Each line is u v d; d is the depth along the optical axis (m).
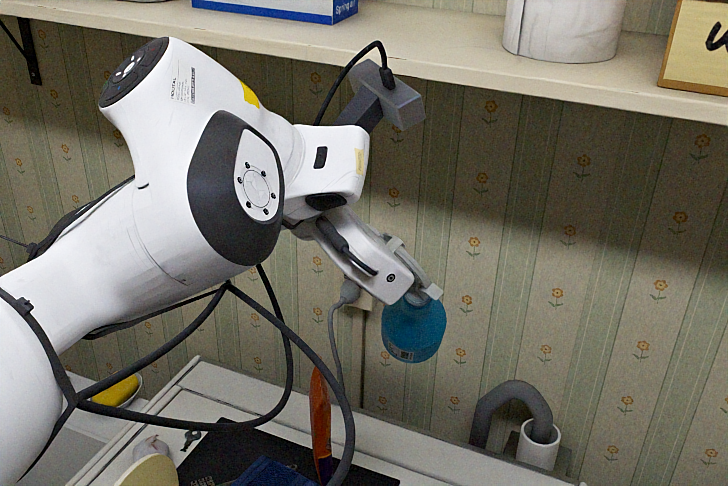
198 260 0.459
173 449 1.054
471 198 1.001
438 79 0.685
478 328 1.101
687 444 1.044
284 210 0.568
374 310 1.171
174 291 0.489
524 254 1.008
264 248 0.478
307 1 0.794
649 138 0.864
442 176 1.004
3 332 0.282
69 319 0.461
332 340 1.061
